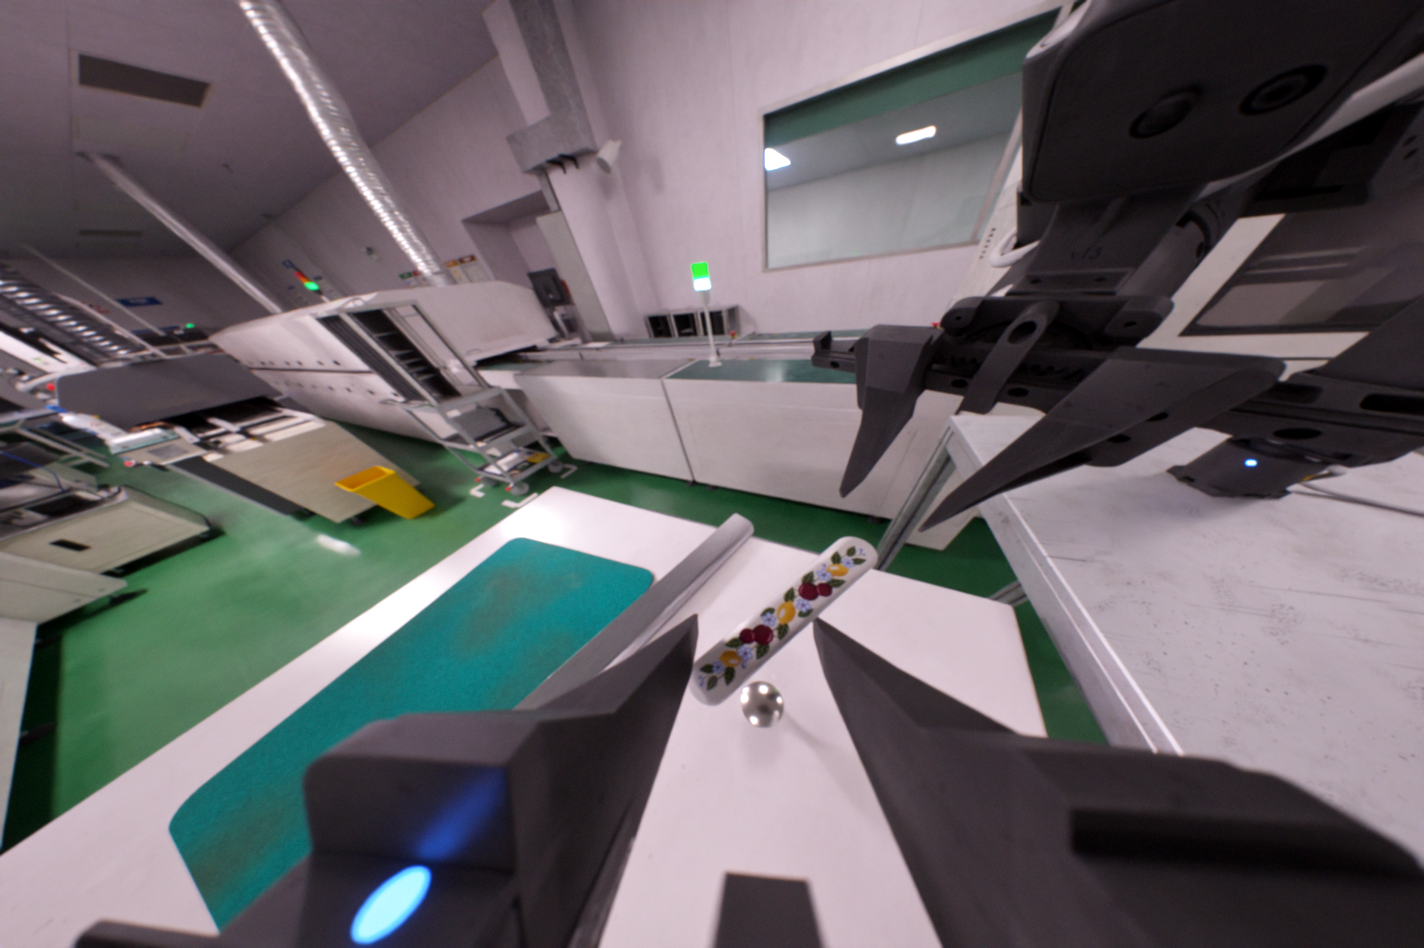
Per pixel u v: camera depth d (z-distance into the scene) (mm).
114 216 4175
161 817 215
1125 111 64
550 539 412
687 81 2086
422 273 2065
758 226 2540
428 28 2076
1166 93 59
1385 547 239
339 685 276
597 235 2829
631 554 371
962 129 2427
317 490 1836
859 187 3243
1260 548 250
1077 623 230
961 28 1571
